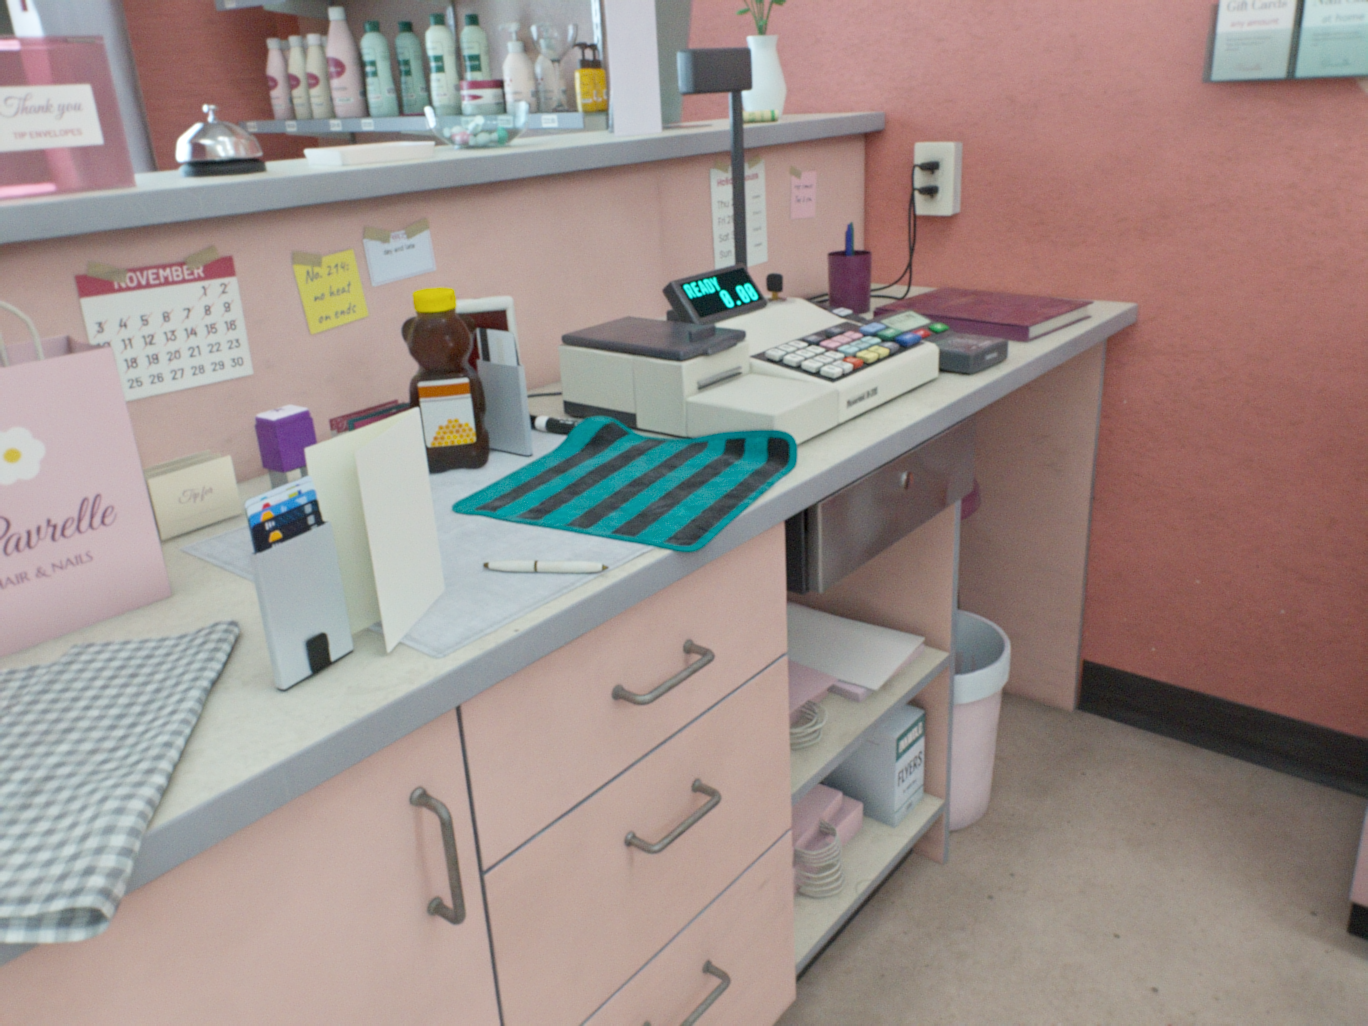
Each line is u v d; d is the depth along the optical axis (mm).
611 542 948
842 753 1338
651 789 1005
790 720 1382
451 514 1031
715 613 1033
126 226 977
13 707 735
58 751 681
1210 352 1726
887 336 1363
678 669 1003
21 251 953
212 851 663
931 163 1850
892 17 1879
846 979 1472
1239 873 1629
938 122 1885
